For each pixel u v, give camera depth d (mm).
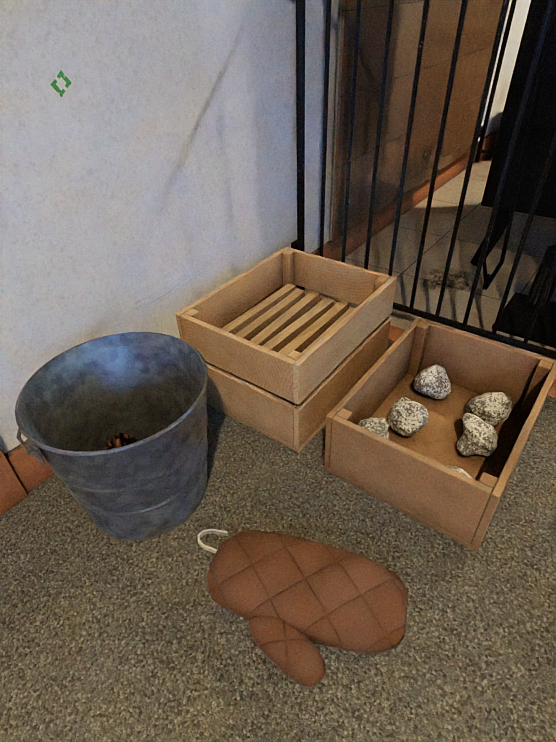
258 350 752
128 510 654
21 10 558
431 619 613
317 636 583
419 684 558
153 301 880
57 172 654
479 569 663
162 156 783
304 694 554
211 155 867
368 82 1133
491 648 585
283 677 568
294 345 852
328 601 605
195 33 752
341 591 615
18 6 554
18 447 753
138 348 761
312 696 552
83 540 720
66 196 676
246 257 1057
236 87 859
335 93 1108
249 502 762
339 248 1373
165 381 788
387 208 1542
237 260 1035
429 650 586
